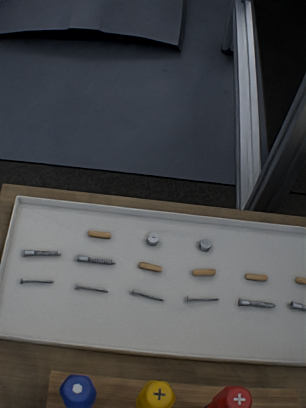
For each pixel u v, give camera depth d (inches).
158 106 56.32
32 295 25.11
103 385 20.62
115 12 61.07
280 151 30.24
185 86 58.39
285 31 66.13
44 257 26.26
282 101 58.80
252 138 43.81
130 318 25.02
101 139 53.14
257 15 67.32
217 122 55.95
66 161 51.26
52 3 61.23
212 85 58.93
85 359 23.82
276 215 29.16
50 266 26.04
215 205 50.24
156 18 61.96
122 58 59.88
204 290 26.18
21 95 55.37
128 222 27.84
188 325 25.11
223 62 61.28
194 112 56.38
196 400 20.64
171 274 26.48
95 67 58.66
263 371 24.29
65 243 26.81
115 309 25.19
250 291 26.39
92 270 26.16
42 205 27.79
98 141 52.96
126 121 54.74
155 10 62.75
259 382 23.98
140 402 16.41
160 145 53.47
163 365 24.04
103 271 26.20
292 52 63.88
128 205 28.54
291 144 29.18
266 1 69.47
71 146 52.30
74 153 51.87
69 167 51.20
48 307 24.87
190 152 53.37
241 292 26.31
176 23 62.61
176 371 23.94
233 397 16.05
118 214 28.00
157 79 58.54
